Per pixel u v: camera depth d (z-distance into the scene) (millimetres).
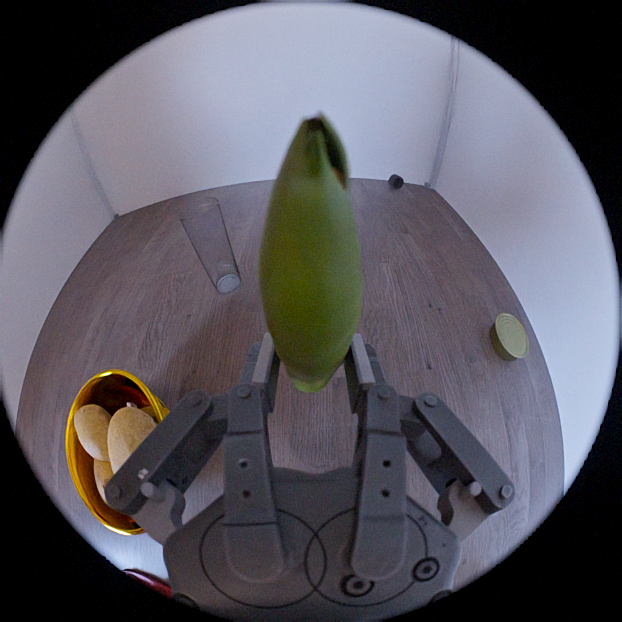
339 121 492
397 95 389
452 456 51
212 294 367
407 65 287
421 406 69
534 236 262
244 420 66
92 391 181
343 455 220
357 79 363
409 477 194
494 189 350
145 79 254
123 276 423
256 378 84
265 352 98
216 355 300
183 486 56
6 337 178
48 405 215
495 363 266
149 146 478
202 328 327
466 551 104
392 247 425
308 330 54
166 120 417
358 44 253
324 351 65
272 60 311
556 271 216
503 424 207
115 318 347
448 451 53
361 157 594
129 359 294
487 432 207
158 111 379
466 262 402
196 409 67
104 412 163
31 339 291
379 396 74
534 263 277
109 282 417
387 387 78
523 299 322
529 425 192
